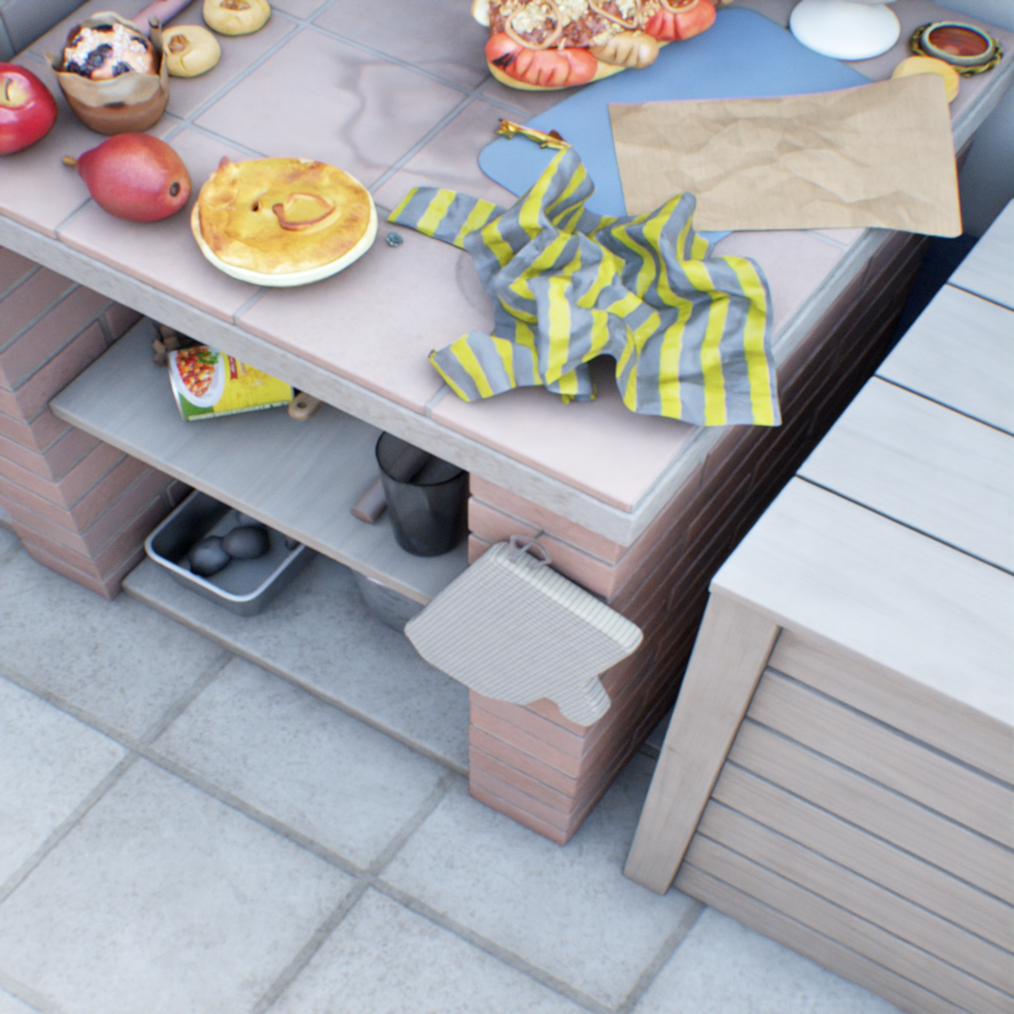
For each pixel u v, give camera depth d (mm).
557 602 1201
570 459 1071
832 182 1199
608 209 1184
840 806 1344
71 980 1723
